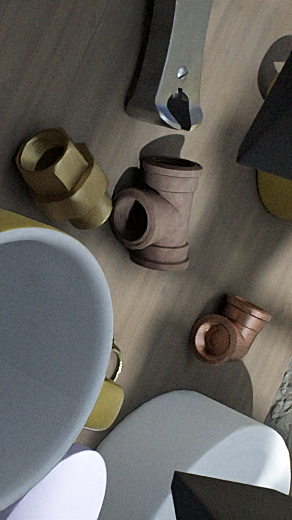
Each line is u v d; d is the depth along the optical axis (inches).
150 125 16.72
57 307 11.00
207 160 18.47
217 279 20.15
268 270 21.82
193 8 15.48
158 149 17.12
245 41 18.23
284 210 20.25
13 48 13.66
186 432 18.40
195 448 17.96
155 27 15.42
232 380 22.10
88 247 16.41
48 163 14.51
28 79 14.08
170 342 19.46
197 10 15.58
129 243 16.27
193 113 16.18
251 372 22.74
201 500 2.66
